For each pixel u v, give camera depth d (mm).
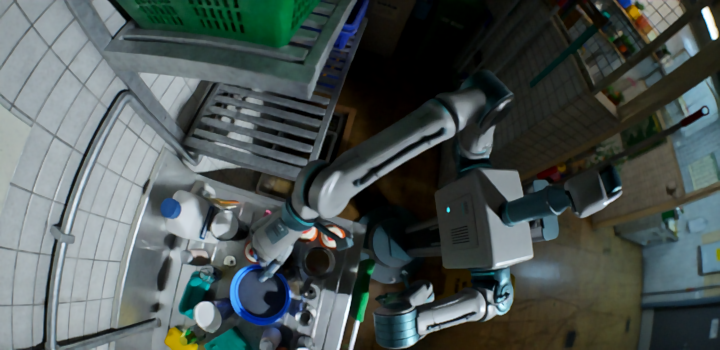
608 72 1770
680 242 1608
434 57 2083
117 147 335
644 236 1952
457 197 635
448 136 356
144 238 451
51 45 118
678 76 335
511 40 1155
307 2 260
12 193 100
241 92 646
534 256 1814
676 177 1071
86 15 152
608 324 1762
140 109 345
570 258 1909
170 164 522
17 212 109
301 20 279
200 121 591
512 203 491
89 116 242
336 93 708
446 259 676
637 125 1627
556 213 379
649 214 1367
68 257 219
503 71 1217
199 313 457
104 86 258
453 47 1900
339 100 1893
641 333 1805
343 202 365
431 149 1920
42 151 154
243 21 226
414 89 2104
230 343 523
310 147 634
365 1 718
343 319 640
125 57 232
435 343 1422
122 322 348
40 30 88
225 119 811
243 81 270
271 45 265
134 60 240
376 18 1638
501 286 494
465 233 589
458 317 448
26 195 128
